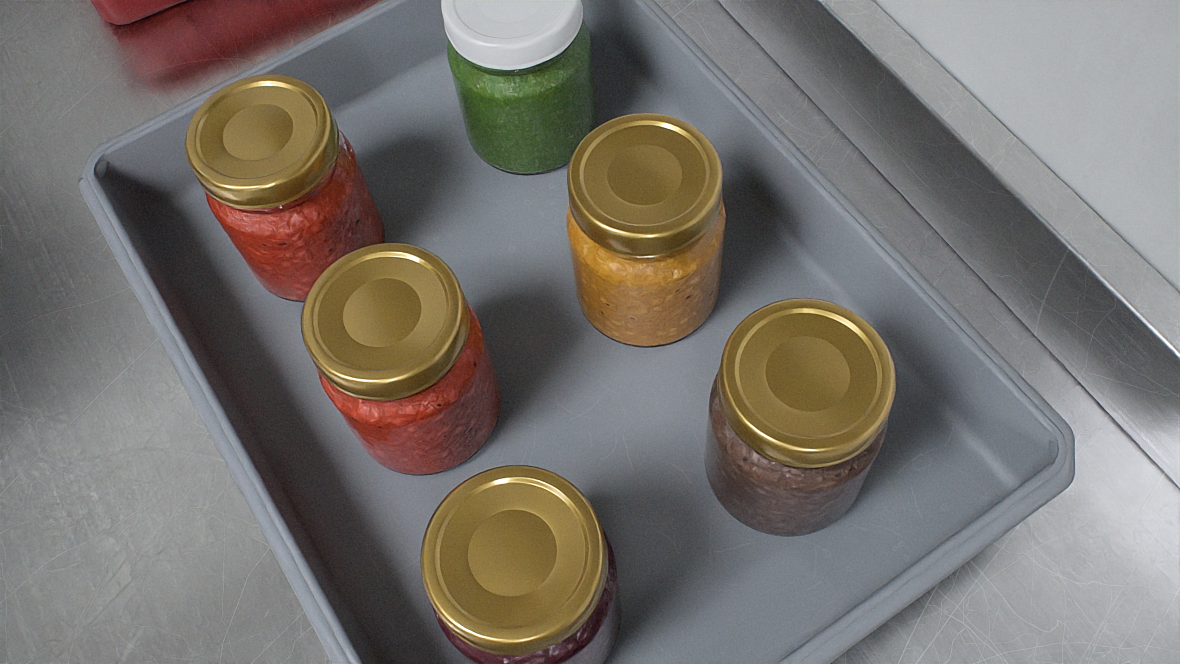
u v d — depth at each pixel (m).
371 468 0.436
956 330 0.399
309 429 0.446
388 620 0.407
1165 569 0.403
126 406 0.460
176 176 0.494
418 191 0.499
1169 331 0.382
